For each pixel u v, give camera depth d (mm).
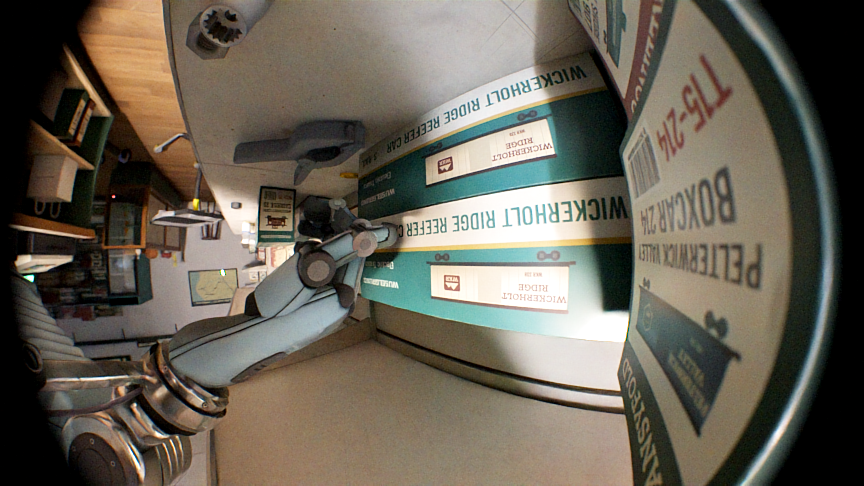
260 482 71
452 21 82
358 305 488
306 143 179
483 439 152
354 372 291
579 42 77
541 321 125
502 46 100
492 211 149
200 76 67
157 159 850
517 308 137
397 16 77
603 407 147
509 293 142
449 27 87
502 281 145
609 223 95
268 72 97
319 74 118
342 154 221
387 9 71
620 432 102
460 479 107
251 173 269
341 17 71
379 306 426
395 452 141
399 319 383
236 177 267
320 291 111
